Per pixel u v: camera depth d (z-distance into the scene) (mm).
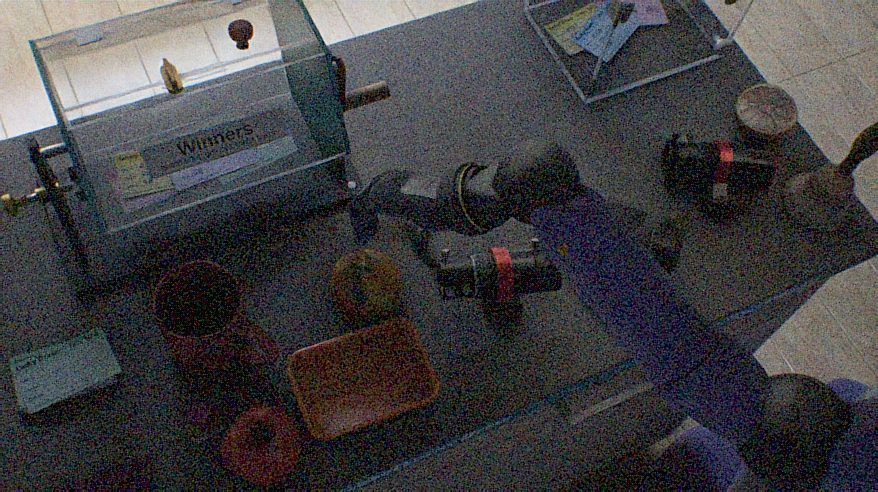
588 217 747
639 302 743
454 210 798
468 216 799
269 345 875
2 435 878
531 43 1189
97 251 971
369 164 1072
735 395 728
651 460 1872
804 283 1069
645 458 1873
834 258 1077
